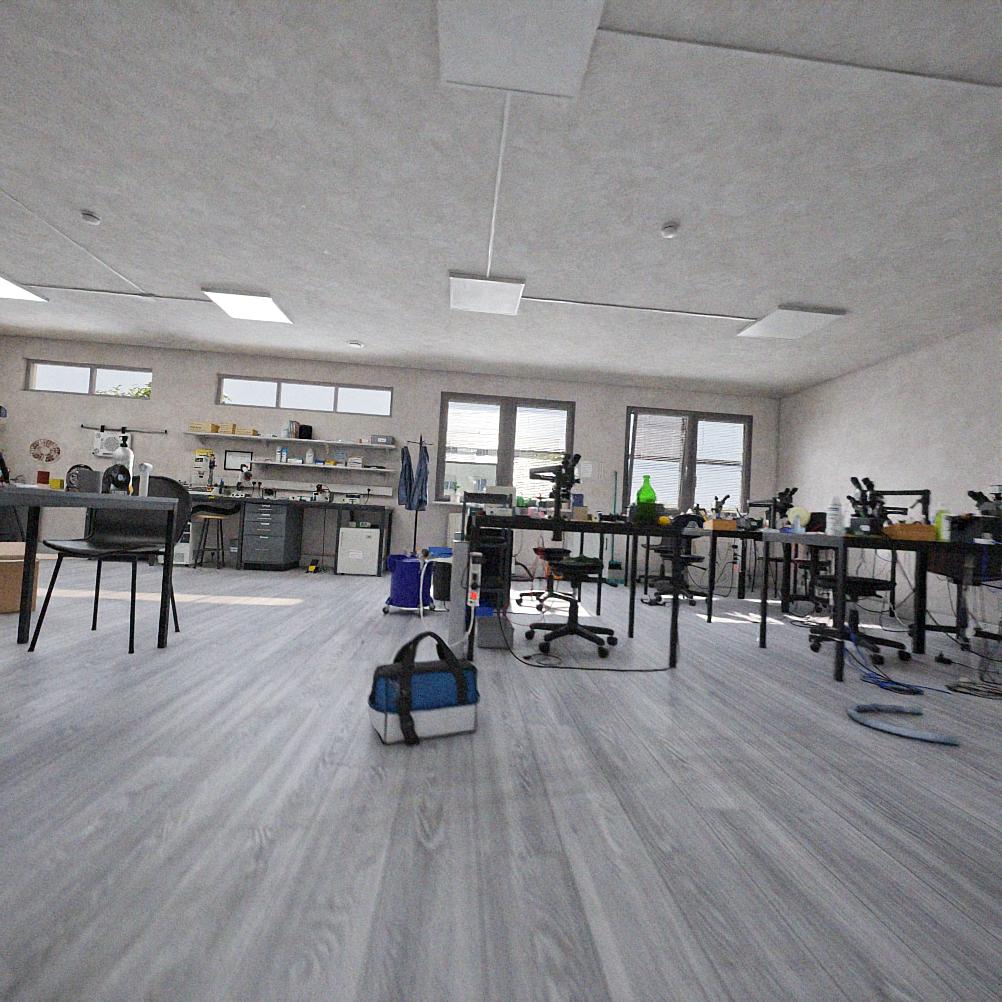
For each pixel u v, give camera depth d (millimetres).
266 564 5511
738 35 1874
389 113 2332
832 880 1047
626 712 1925
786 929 910
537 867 1036
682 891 991
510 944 845
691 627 3670
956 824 1283
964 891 1037
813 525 3300
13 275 4313
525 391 6486
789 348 4986
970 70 1960
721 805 1310
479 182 2777
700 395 6694
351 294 4311
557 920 901
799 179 2613
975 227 2925
